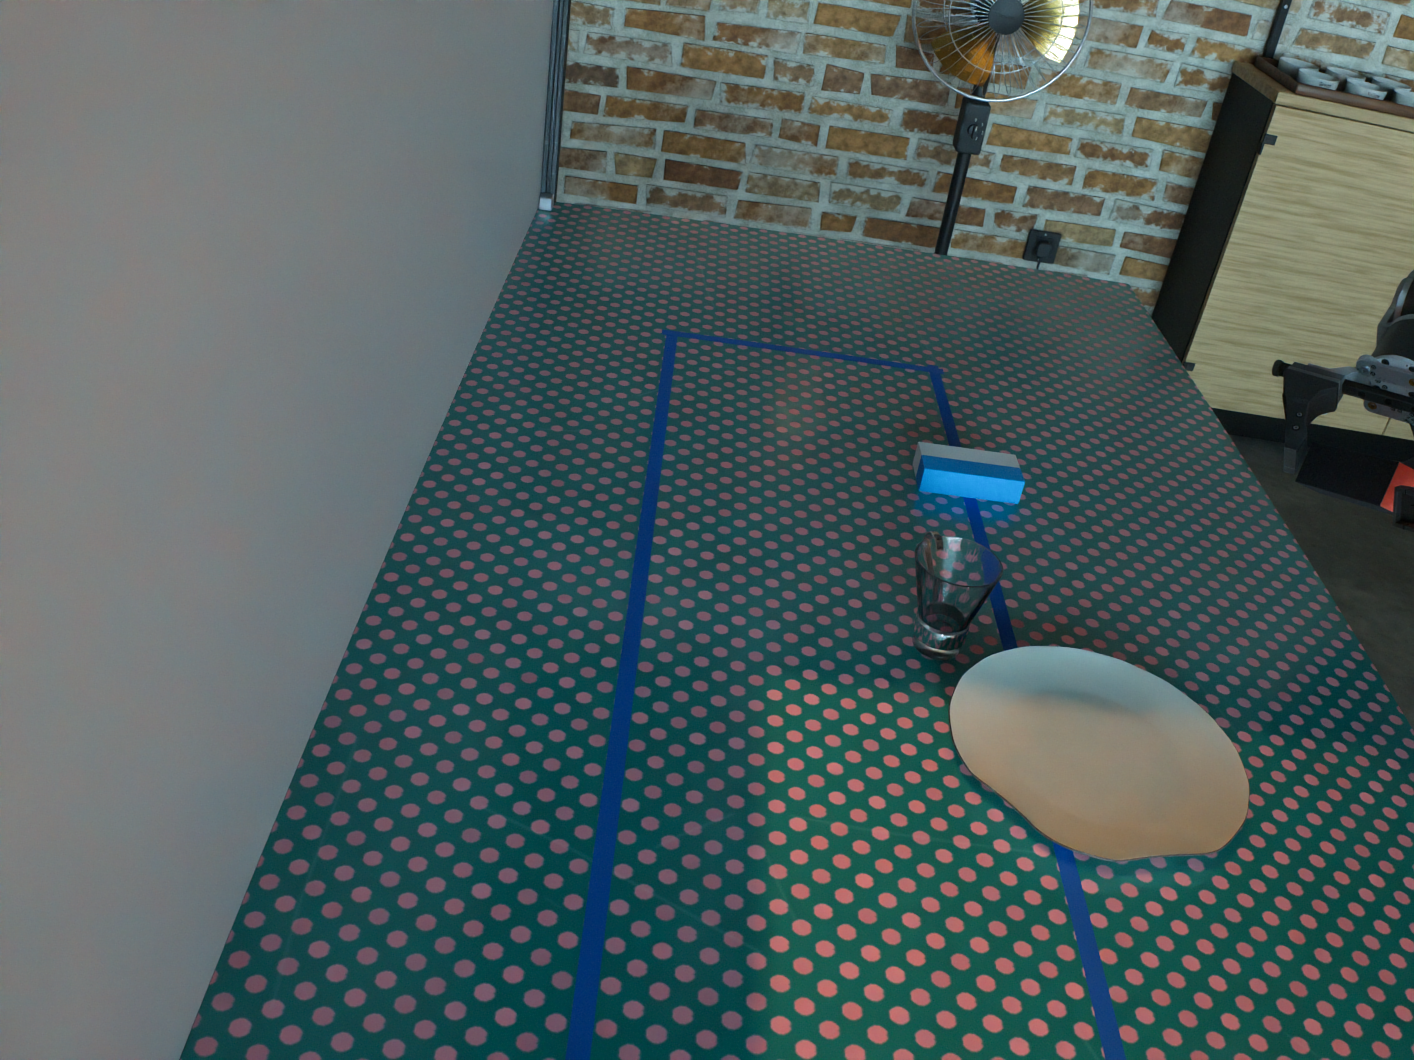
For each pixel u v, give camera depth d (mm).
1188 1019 673
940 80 2666
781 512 1059
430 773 759
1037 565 1042
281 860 687
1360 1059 660
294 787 734
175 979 562
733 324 1368
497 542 970
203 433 523
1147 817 795
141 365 449
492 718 806
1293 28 2783
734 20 2854
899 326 1425
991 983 680
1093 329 1501
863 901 718
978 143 2758
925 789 802
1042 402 1308
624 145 3039
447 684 827
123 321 428
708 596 946
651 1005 642
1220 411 3120
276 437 627
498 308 1326
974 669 887
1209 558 1088
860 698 870
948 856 756
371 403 826
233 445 563
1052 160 3005
